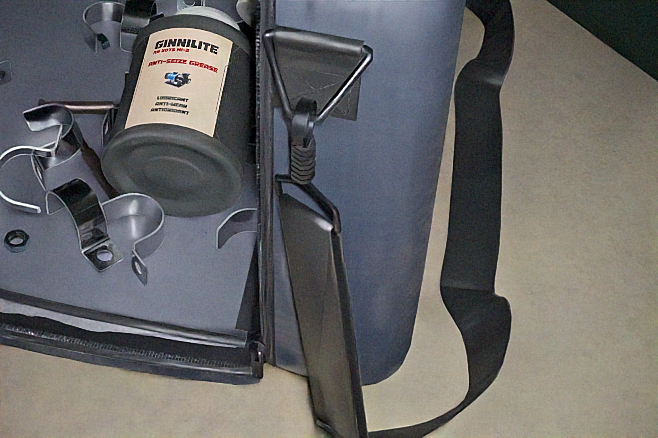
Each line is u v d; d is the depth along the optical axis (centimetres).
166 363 59.1
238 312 61.7
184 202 64.8
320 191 46.0
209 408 60.3
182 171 61.7
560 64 82.8
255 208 64.7
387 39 40.5
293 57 41.4
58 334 61.4
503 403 61.2
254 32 79.1
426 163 45.4
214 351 61.6
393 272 49.7
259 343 56.1
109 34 76.2
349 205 46.2
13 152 63.3
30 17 75.8
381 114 42.7
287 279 51.3
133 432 59.1
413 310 54.4
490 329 62.8
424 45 40.7
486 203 71.9
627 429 60.3
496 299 65.0
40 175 65.5
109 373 61.8
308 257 45.7
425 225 49.0
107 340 61.5
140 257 62.9
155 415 59.9
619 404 61.4
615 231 70.8
